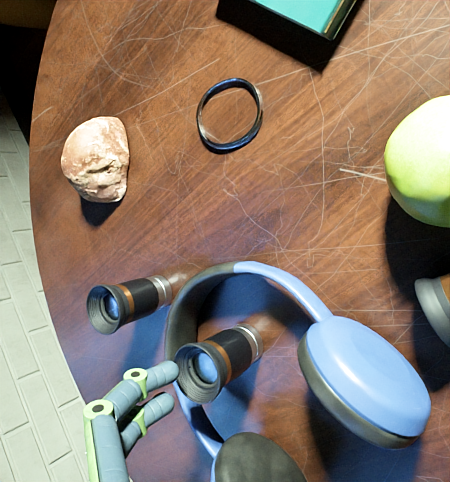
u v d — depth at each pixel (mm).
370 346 255
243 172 343
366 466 297
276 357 334
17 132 1646
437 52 259
